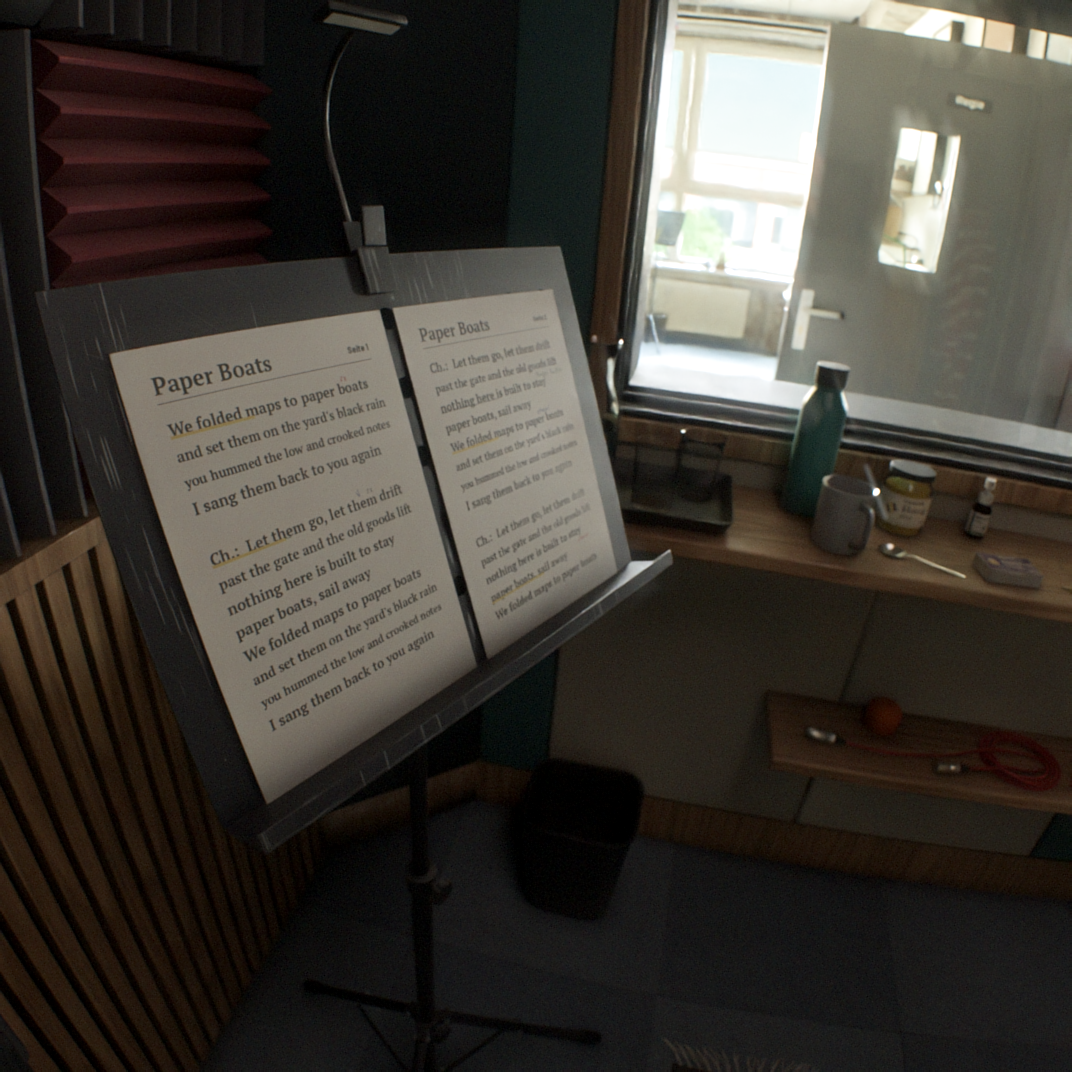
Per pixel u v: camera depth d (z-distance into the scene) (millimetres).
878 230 2351
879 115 2188
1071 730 1293
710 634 1401
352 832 1586
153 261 797
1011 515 1154
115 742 847
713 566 1337
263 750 455
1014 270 2250
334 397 506
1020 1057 1140
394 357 550
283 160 944
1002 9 1021
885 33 2062
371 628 525
